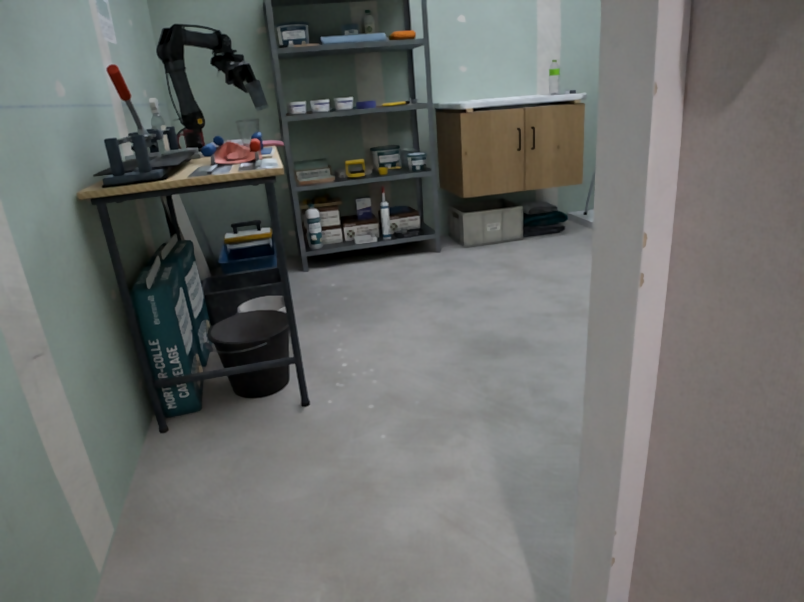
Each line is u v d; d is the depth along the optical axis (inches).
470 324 91.41
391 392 72.78
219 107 123.43
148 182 57.34
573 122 126.39
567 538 47.04
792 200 15.61
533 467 56.31
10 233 40.72
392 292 108.82
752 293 17.63
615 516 25.83
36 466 38.99
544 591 42.20
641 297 21.59
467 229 133.10
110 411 56.33
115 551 49.30
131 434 61.77
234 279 102.41
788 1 14.54
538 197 150.53
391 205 141.23
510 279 110.60
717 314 19.33
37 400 40.86
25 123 46.06
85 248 56.66
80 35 64.66
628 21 19.31
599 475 26.78
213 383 78.86
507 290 104.91
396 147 128.85
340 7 122.34
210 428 67.81
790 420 16.86
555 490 52.82
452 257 127.85
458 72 133.74
